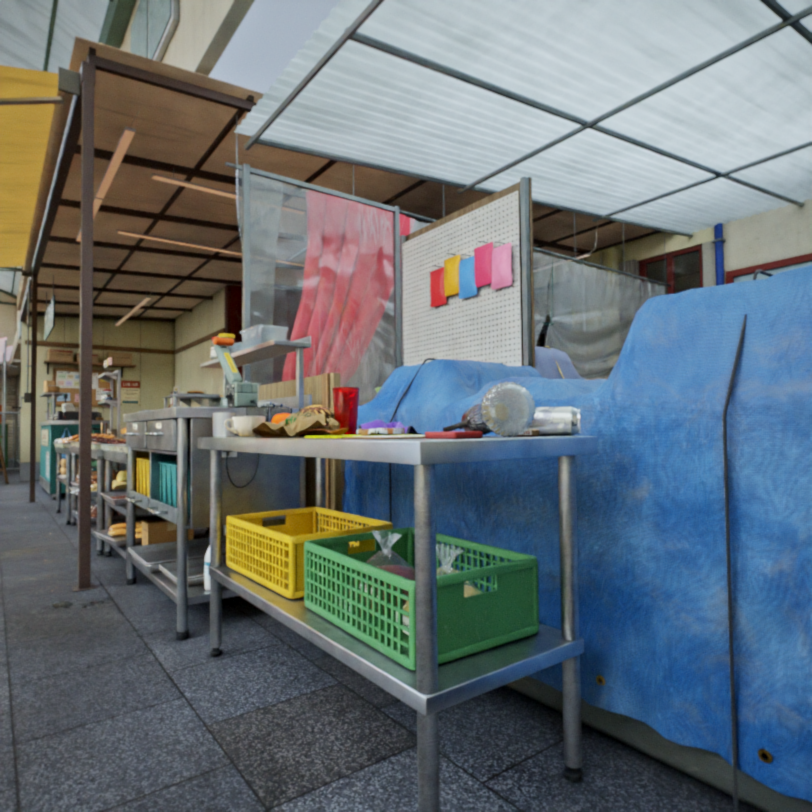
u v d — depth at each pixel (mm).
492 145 3589
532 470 1519
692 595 1162
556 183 4345
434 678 972
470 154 3693
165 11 3502
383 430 1347
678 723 1177
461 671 1059
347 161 3546
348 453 1117
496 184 4264
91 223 2787
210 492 1907
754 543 1075
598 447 1353
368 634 1187
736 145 3930
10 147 3466
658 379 1268
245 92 3288
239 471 2172
